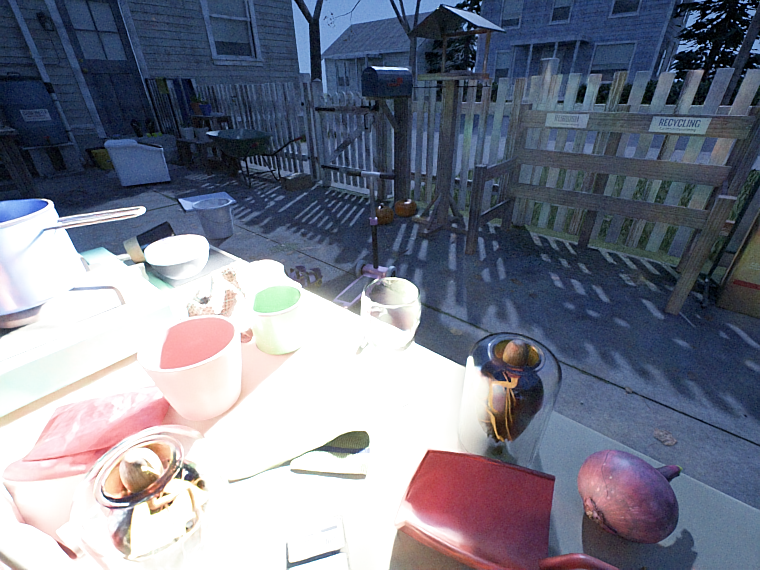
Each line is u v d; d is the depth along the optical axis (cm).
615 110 222.7
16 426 42.5
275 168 494.9
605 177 230.1
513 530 31.0
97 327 47.4
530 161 254.7
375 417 42.7
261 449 38.9
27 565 22.0
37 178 499.8
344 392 44.4
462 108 288.6
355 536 31.5
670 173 206.2
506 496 32.5
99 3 545.1
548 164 247.6
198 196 392.9
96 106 576.4
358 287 200.0
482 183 226.3
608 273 224.2
